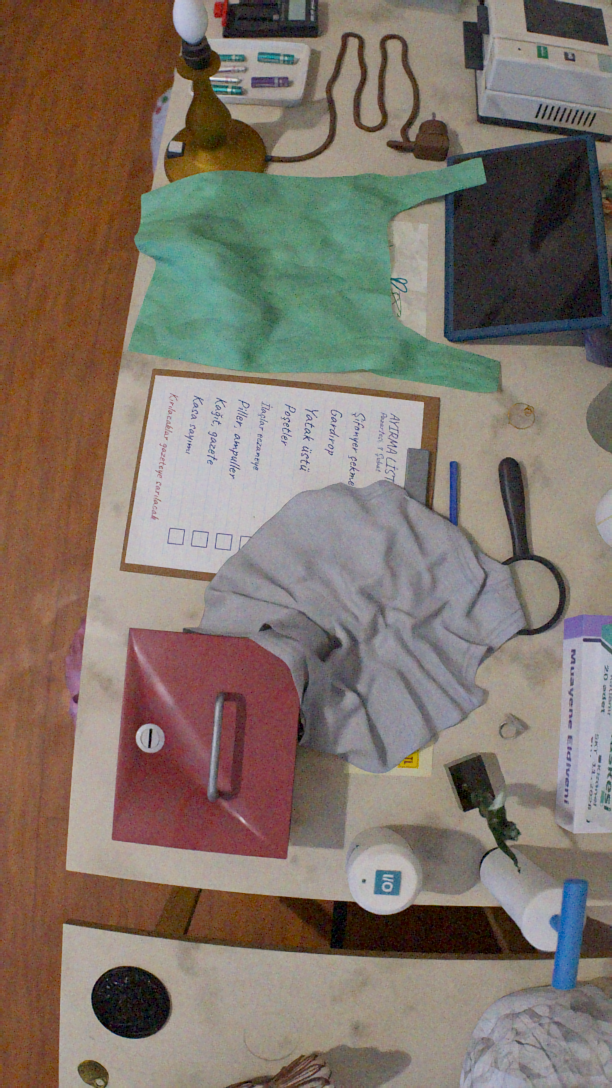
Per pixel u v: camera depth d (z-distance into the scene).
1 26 1.866
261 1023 0.720
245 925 1.441
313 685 0.724
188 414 0.833
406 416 0.829
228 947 0.736
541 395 0.837
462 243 0.842
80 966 0.732
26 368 1.659
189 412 0.833
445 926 1.434
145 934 0.744
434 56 0.929
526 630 0.778
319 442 0.825
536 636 0.789
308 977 0.729
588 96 0.817
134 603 0.802
